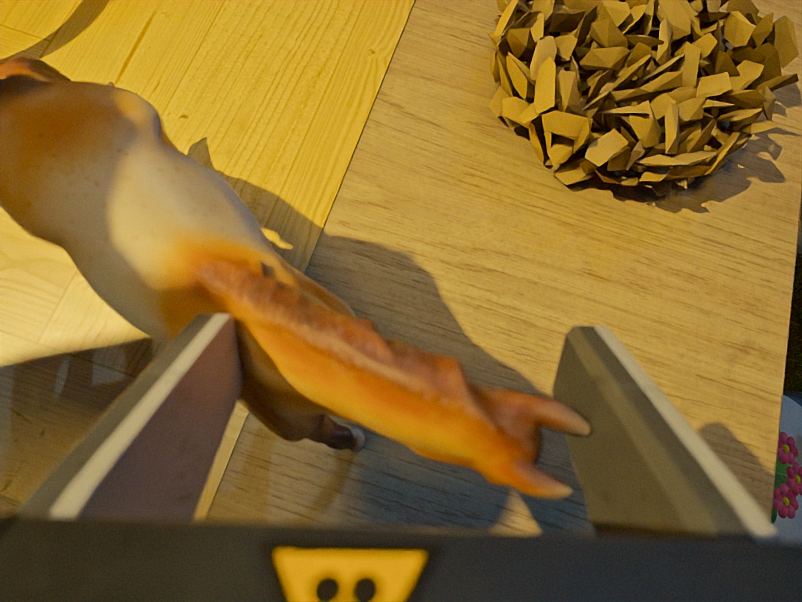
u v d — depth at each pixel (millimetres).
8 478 213
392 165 268
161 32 280
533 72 237
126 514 66
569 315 251
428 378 86
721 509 58
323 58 283
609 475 80
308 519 218
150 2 285
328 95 276
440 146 273
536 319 250
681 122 243
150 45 277
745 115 237
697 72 246
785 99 298
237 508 217
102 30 278
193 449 87
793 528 953
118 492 64
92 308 236
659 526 64
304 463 224
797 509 964
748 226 272
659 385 245
